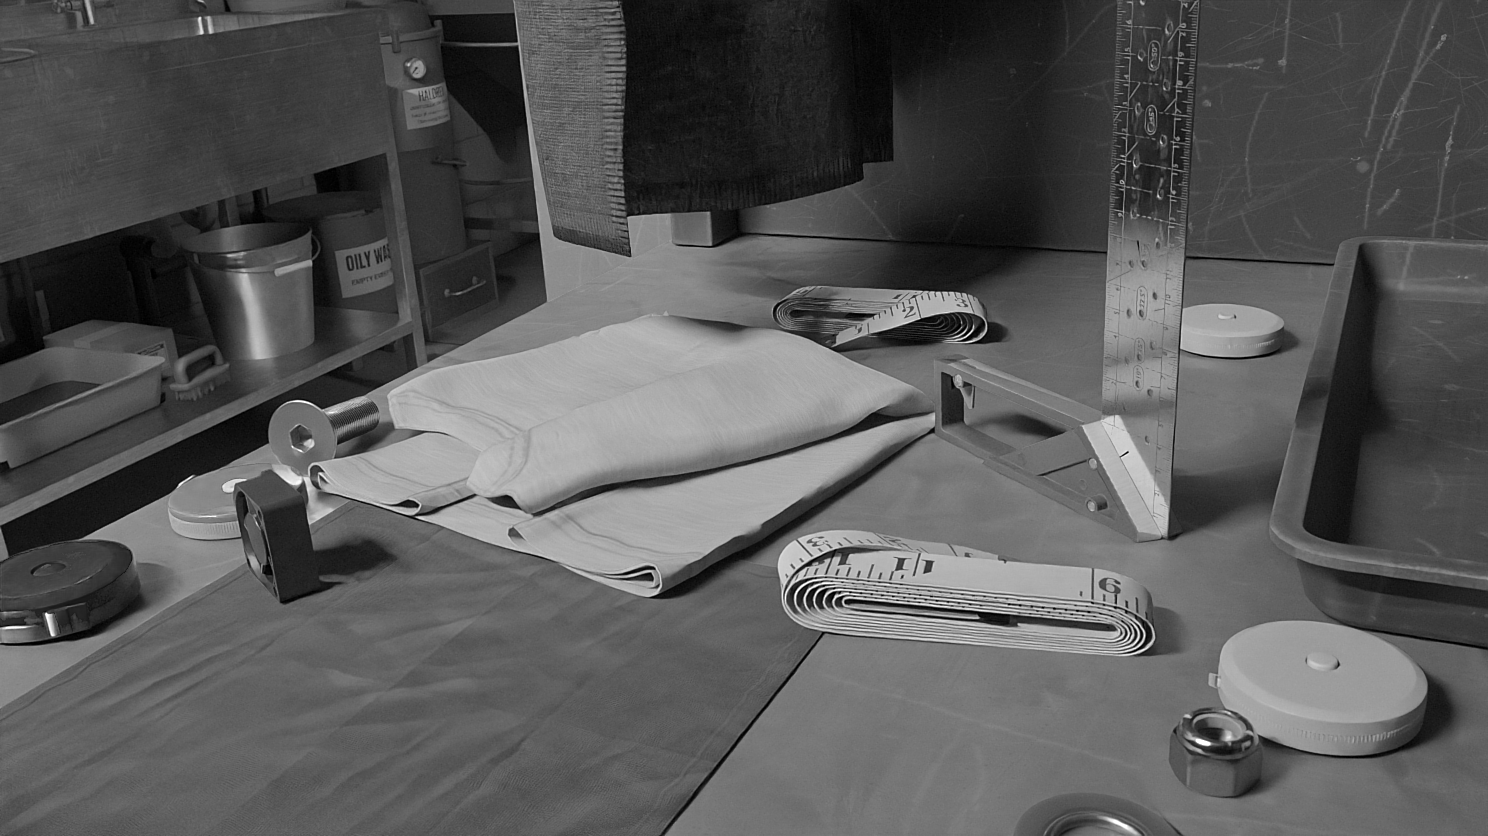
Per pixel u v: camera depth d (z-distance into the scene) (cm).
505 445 51.9
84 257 313.2
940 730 35.9
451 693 38.8
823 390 54.9
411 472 53.5
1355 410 53.5
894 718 36.6
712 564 45.2
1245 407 55.9
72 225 233.8
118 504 278.4
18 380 277.2
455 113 429.5
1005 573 40.0
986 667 38.7
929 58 79.9
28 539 264.8
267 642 42.0
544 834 32.7
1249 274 73.9
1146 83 41.5
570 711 37.5
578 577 45.1
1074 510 47.8
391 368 351.5
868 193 84.5
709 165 62.1
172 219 334.5
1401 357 59.2
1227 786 32.4
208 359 300.5
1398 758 33.7
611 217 56.2
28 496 233.4
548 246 100.2
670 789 34.0
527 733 36.6
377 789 34.8
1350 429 51.7
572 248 99.4
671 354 62.8
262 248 288.2
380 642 41.8
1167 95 40.9
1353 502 46.2
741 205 63.2
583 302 76.5
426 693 38.9
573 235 59.6
